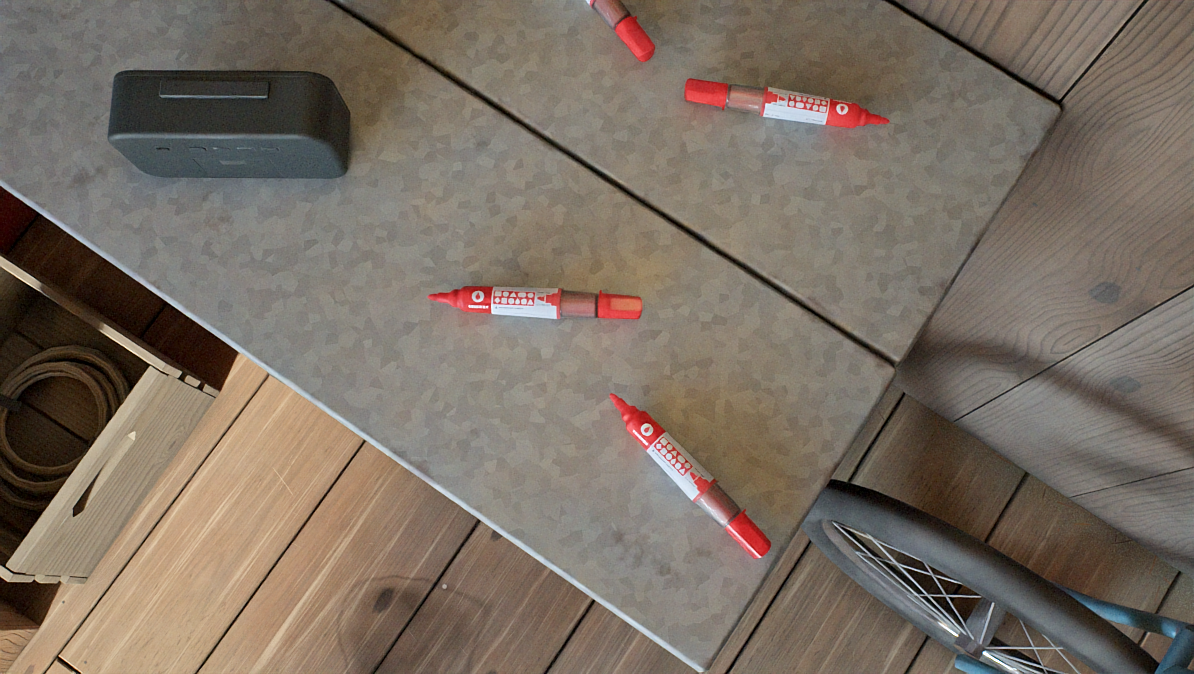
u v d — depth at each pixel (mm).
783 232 809
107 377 1647
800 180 817
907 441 1643
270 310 795
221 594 1595
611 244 806
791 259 805
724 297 799
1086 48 765
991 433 1582
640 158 819
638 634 1587
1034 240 1035
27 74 830
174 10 841
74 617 1588
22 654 1577
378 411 781
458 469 773
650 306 797
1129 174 859
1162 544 1553
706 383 786
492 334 793
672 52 836
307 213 810
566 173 817
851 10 844
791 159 820
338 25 839
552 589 1599
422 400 783
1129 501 1484
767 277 804
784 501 770
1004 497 1628
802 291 800
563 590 1598
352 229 807
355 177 815
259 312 795
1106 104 804
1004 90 831
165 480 1627
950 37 846
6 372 1648
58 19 839
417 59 836
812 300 799
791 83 832
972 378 1439
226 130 741
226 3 842
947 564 1149
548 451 776
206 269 801
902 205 813
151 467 1584
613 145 821
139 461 1541
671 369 788
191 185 813
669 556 762
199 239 805
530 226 809
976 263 1148
